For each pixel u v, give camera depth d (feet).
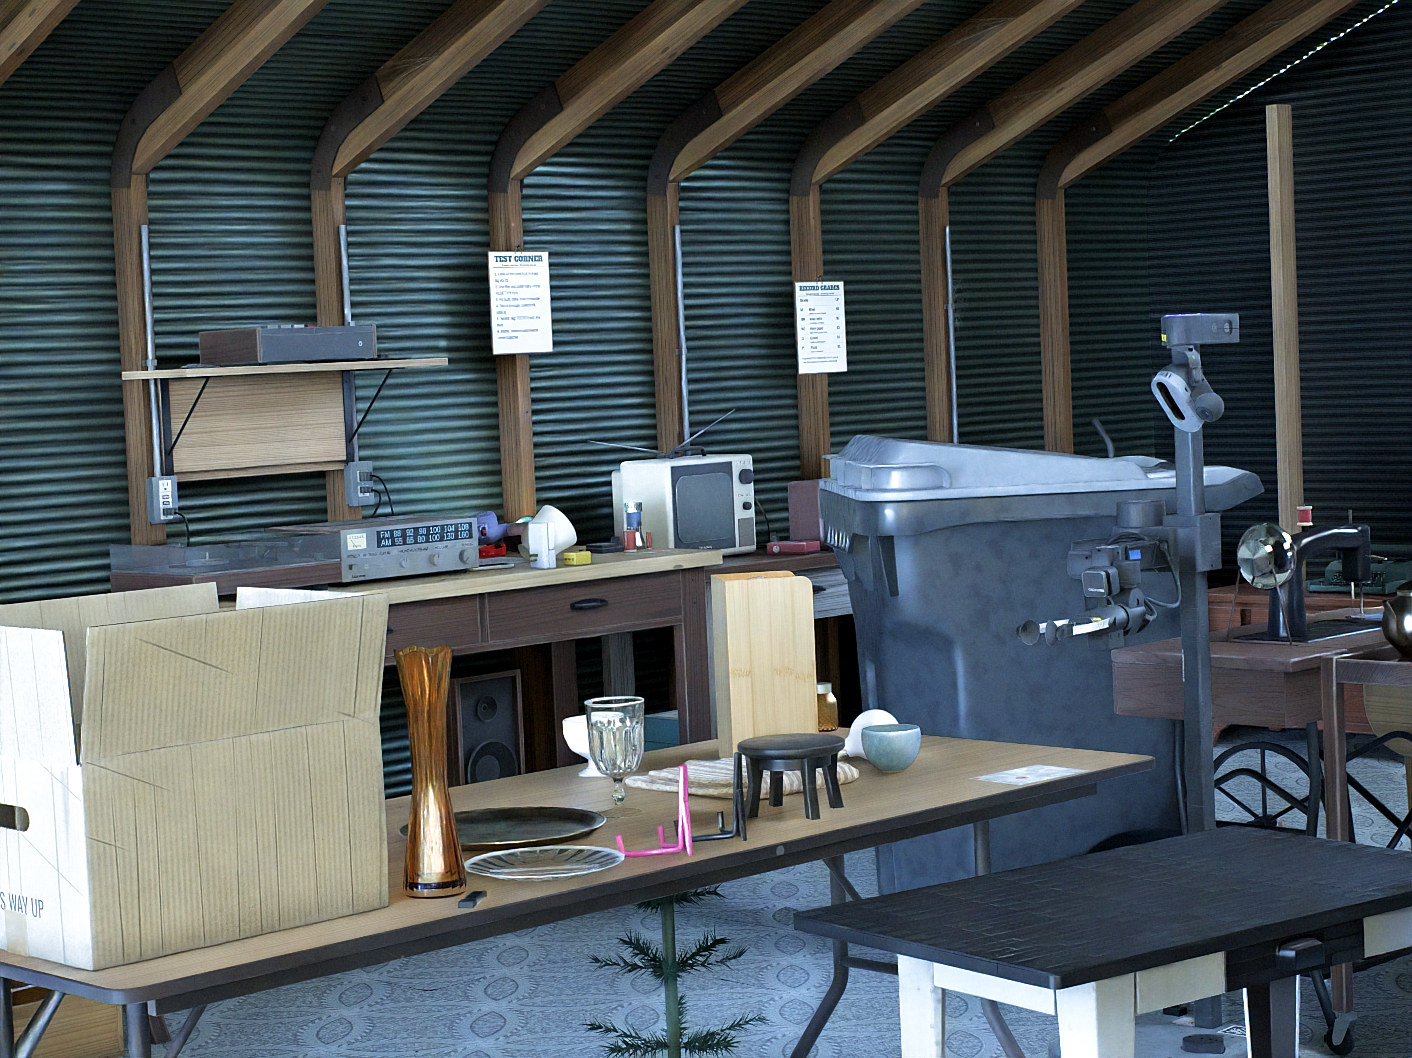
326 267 23.566
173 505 22.212
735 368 27.355
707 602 24.474
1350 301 30.218
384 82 22.794
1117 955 10.105
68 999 17.988
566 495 25.771
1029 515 18.985
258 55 20.706
